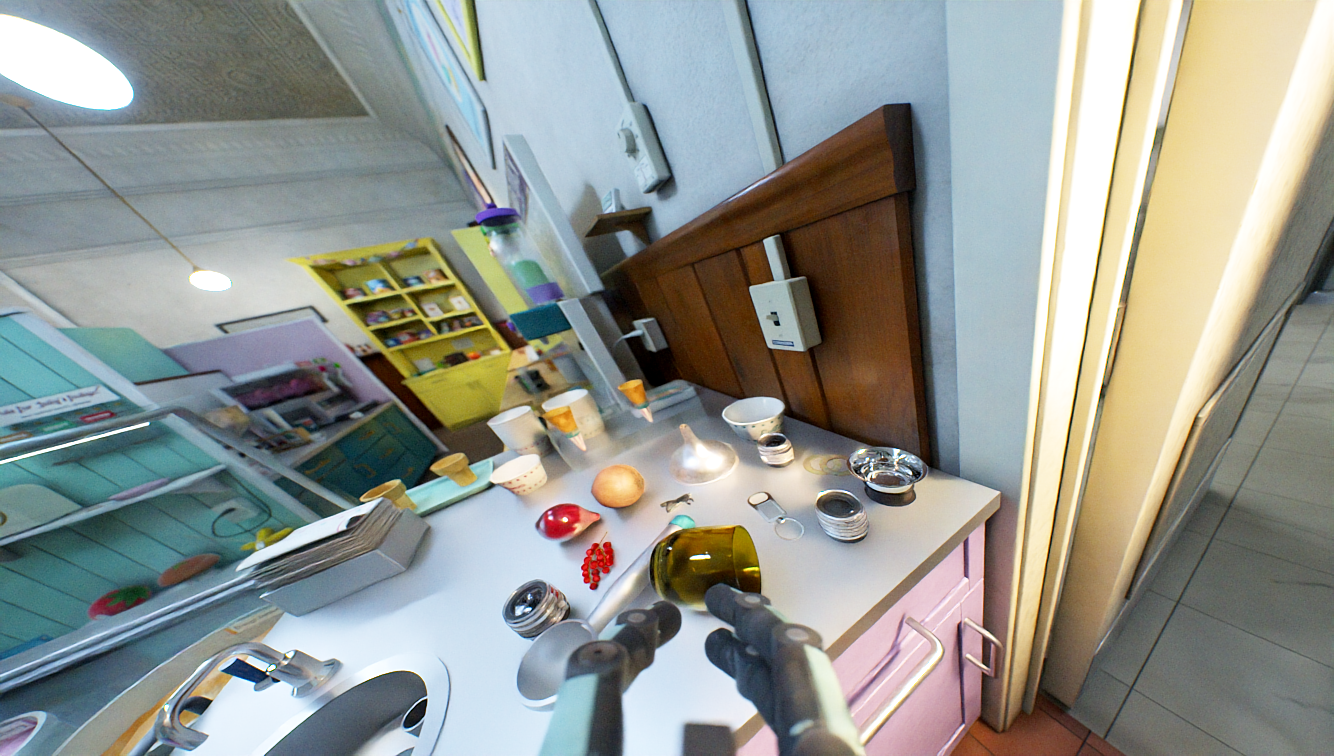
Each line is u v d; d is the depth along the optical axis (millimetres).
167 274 2886
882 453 373
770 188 347
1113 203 230
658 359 1101
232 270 3047
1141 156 211
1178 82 222
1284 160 243
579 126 682
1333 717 565
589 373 1162
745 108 355
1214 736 577
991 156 214
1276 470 994
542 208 722
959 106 213
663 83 429
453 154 2605
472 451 2949
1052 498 364
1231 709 599
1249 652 660
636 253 733
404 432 2666
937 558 295
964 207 239
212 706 338
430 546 484
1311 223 452
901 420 393
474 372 3672
